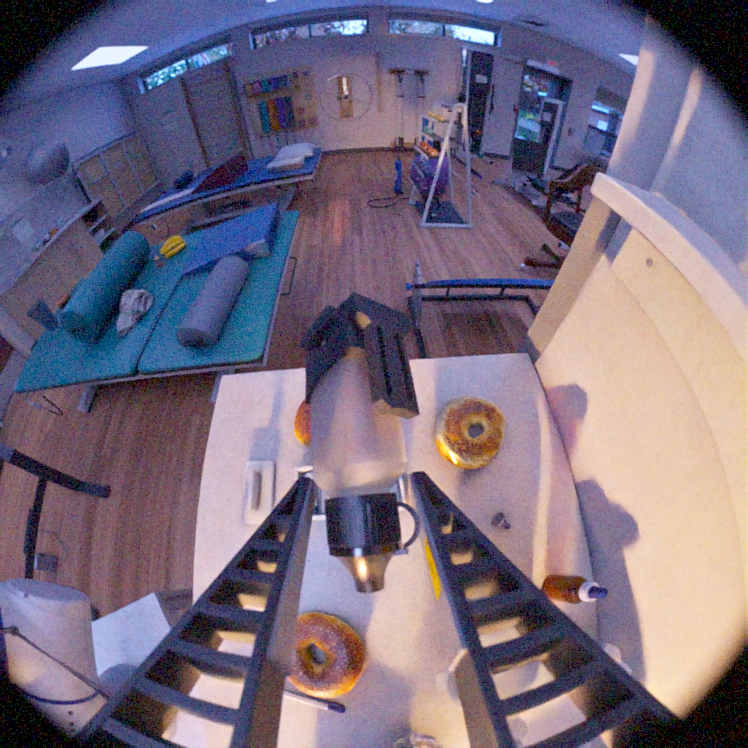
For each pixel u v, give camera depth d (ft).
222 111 10.259
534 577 0.812
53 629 0.413
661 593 0.411
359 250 7.108
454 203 8.721
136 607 1.079
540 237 7.588
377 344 0.257
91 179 7.458
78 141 5.837
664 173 0.344
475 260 6.718
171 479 3.957
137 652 0.892
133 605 1.083
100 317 3.257
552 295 1.116
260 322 3.225
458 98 9.799
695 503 0.392
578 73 7.334
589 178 4.461
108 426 4.541
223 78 8.657
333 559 0.924
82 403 4.555
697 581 0.296
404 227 7.774
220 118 10.788
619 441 0.759
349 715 0.560
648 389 0.623
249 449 1.181
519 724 0.350
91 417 4.678
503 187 10.268
